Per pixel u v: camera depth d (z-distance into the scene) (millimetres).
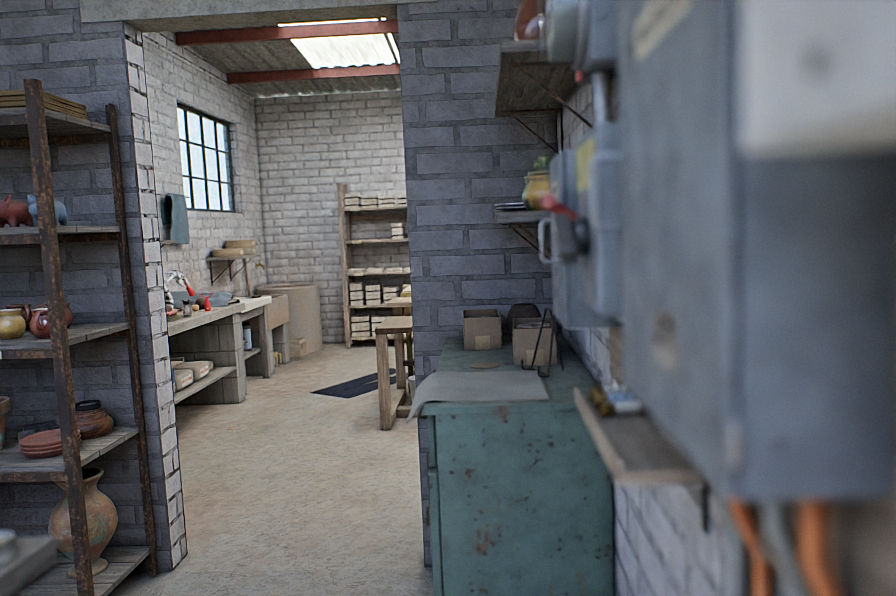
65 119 2196
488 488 1549
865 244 409
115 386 2615
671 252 531
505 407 1527
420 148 2461
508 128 2434
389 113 7745
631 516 1354
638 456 815
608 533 1547
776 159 406
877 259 409
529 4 1616
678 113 498
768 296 415
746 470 427
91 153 2519
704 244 450
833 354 417
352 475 3657
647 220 605
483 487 1550
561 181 1131
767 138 298
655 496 1154
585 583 1562
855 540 472
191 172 6223
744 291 415
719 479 438
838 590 466
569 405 1520
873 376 417
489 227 2479
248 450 4162
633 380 690
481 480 1548
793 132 273
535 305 2356
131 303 2548
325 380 6048
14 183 2548
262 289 7391
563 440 1529
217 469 3844
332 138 7807
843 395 419
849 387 418
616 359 1336
